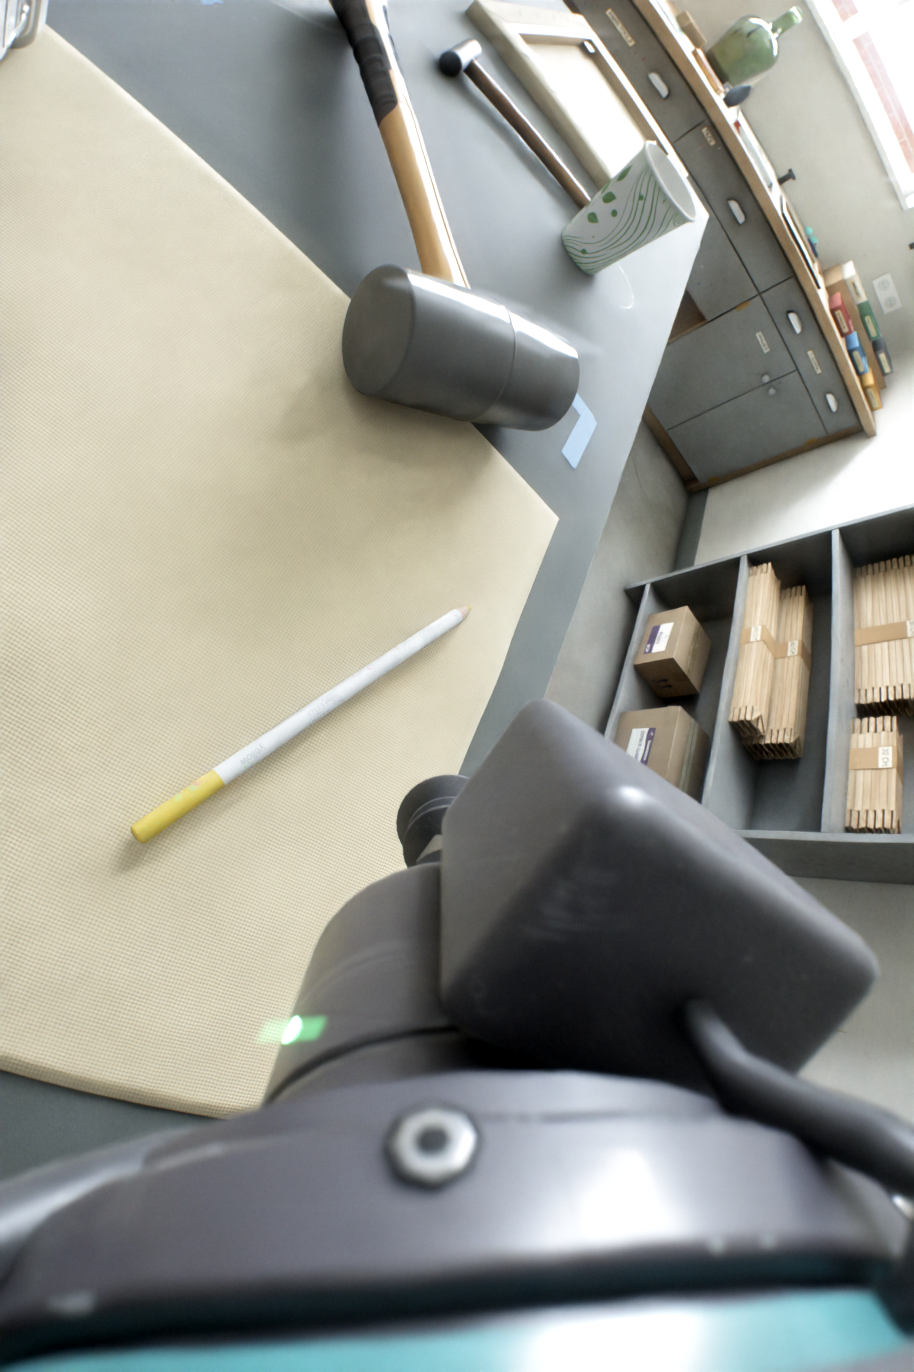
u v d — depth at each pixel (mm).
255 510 230
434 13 376
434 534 300
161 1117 171
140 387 199
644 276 565
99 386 187
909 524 1377
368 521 271
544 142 432
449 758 289
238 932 204
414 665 280
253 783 217
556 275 433
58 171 173
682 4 1327
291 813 226
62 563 176
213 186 225
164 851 190
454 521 312
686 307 2104
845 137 1513
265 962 209
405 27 344
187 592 207
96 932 169
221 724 211
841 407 1940
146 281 202
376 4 275
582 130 492
